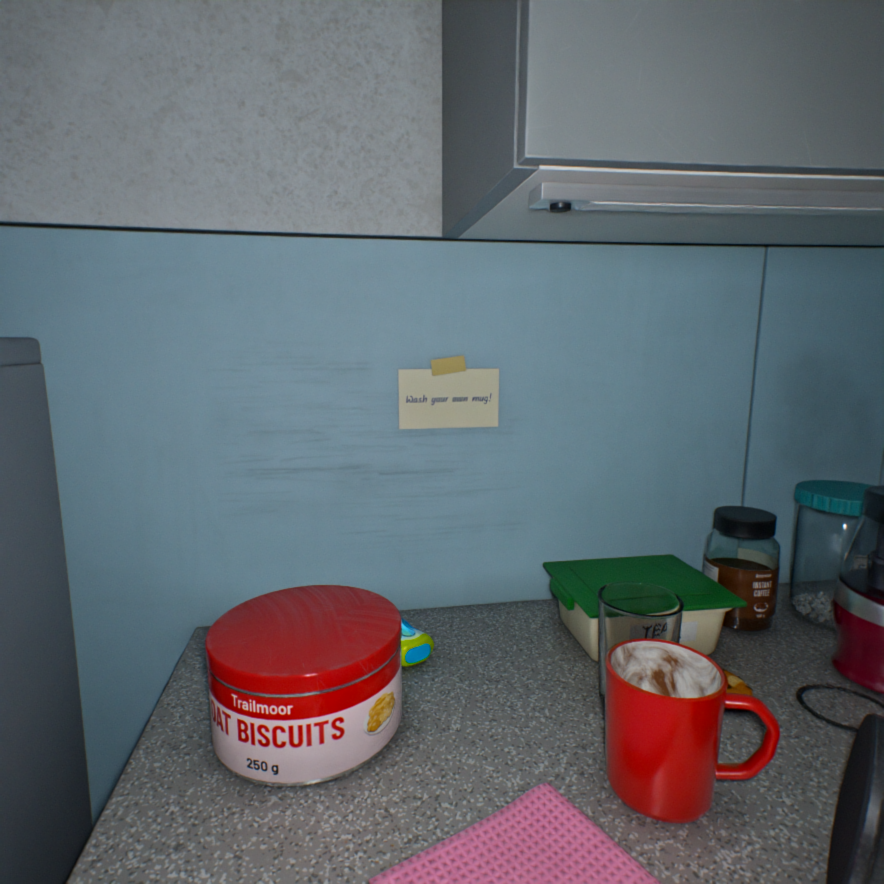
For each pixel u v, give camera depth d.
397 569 0.725
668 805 0.410
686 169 0.405
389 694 0.483
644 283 0.714
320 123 0.627
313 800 0.434
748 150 0.396
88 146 0.597
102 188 0.605
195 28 0.595
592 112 0.375
